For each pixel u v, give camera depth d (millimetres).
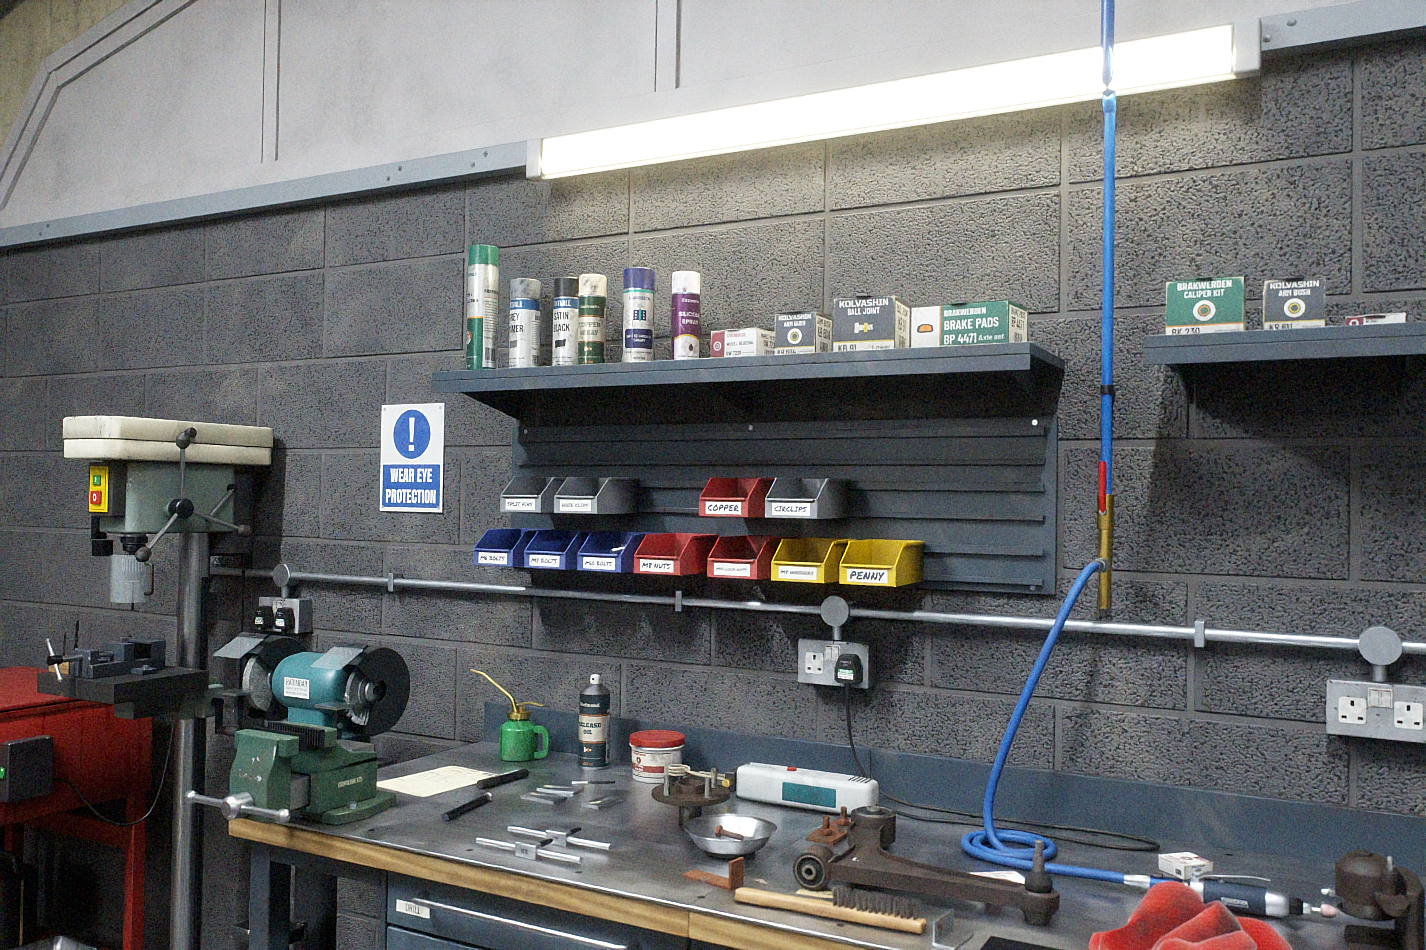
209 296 3190
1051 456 2081
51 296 3531
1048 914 1547
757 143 2318
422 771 2368
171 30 3298
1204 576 1971
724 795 1992
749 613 2378
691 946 1642
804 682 2266
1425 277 1823
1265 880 1759
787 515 2141
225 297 3158
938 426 2182
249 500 2976
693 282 2303
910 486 2193
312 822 1988
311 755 1974
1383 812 1819
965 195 2181
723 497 2313
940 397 2194
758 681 2365
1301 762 1892
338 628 2931
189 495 2809
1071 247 2085
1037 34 2108
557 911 1751
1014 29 2128
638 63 2530
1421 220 1827
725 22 2439
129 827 3092
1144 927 1431
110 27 3397
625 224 2541
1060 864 1821
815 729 2304
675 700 2458
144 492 2709
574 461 2564
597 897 1686
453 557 2756
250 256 3112
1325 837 1855
